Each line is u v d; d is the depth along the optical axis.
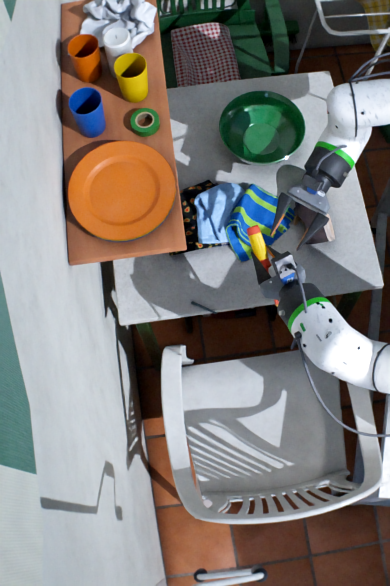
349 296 1.984
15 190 0.989
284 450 1.971
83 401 1.307
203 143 1.985
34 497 0.257
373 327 2.323
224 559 2.212
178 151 1.973
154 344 2.124
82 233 1.393
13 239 0.942
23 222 1.018
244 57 2.488
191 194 1.851
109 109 1.507
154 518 2.210
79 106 1.450
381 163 2.800
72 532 0.990
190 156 1.968
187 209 1.833
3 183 0.920
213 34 2.465
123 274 1.829
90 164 1.416
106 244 1.386
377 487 1.587
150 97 1.521
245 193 1.878
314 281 1.835
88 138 1.478
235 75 2.396
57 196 1.344
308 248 1.870
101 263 1.914
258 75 2.454
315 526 2.262
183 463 1.734
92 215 1.379
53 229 1.259
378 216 2.480
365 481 1.631
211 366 2.074
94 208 1.393
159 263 1.844
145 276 1.829
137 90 1.470
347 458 2.355
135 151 1.431
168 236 1.395
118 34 1.449
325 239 1.828
